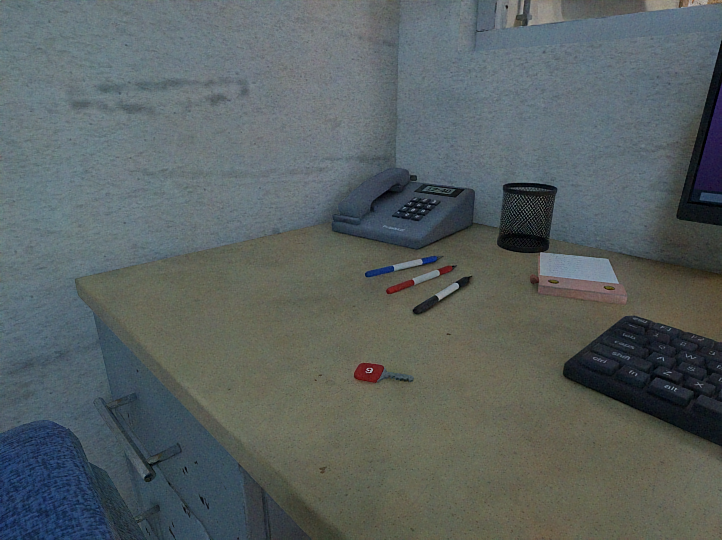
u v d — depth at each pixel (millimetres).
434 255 724
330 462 311
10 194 580
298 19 791
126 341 503
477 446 325
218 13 697
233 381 400
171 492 569
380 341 466
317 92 855
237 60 736
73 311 664
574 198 778
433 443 328
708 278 629
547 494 285
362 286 604
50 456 100
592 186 753
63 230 629
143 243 707
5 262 594
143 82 651
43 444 103
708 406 335
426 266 676
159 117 677
